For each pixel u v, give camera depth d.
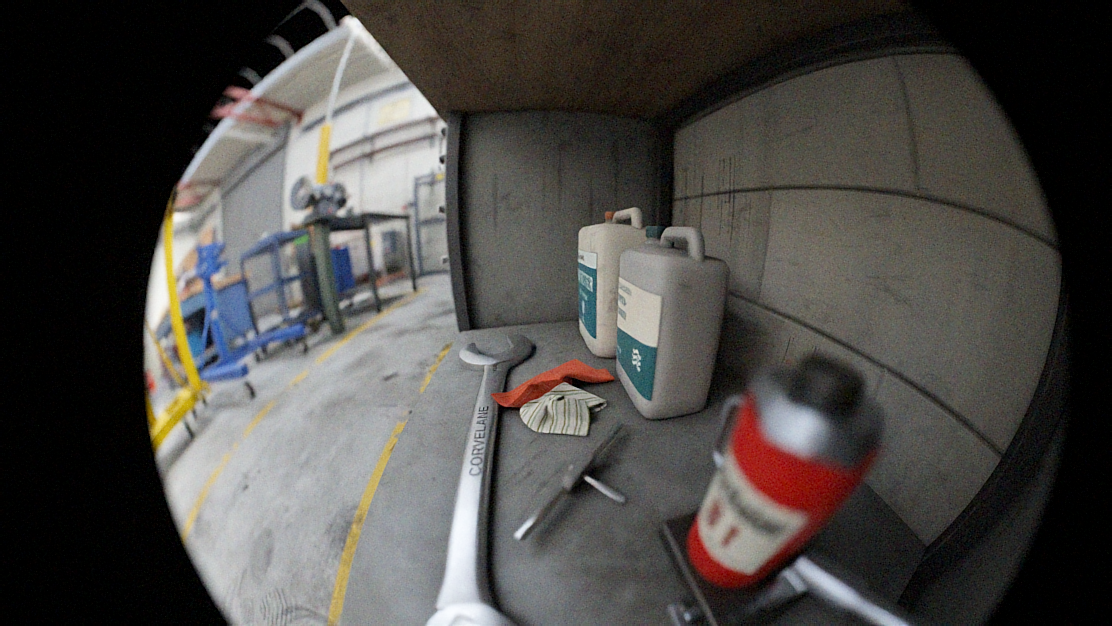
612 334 0.566
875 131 0.149
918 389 0.186
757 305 0.506
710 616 0.127
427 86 0.296
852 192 0.236
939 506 0.114
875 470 0.241
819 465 0.085
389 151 2.639
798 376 0.117
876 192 0.198
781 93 0.269
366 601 0.101
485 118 0.523
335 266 1.592
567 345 0.658
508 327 0.776
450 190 0.566
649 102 0.522
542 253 0.762
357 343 1.070
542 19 0.185
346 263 1.771
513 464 0.309
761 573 0.128
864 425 0.083
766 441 0.108
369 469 0.411
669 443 0.354
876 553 0.138
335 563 0.191
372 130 2.274
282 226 2.079
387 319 1.463
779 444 0.100
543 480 0.290
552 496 0.250
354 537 0.257
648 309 0.339
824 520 0.096
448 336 1.157
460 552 0.176
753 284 0.505
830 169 0.257
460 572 0.158
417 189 2.961
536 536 0.221
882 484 0.223
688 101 0.475
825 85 0.178
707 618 0.128
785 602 0.121
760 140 0.373
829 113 0.205
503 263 0.741
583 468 0.277
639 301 0.362
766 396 0.122
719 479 0.152
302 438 0.410
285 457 0.324
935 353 0.158
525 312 0.826
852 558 0.148
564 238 0.760
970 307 0.098
